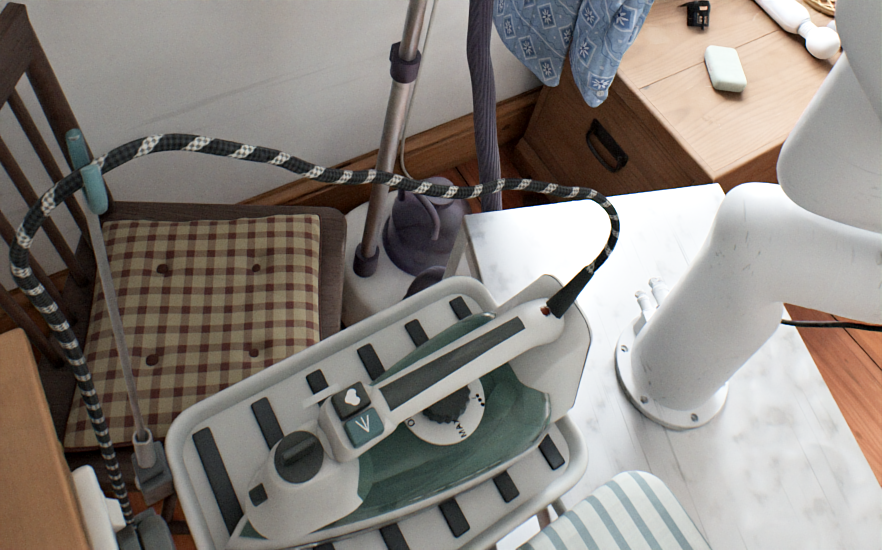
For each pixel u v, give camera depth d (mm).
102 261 397
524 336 597
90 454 960
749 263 672
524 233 981
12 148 1151
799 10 1667
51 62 1086
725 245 690
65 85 1126
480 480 636
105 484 948
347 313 1472
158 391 974
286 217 1180
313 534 586
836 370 1728
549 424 701
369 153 1695
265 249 1130
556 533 628
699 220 1045
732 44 1643
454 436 605
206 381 991
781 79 1596
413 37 1039
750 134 1474
